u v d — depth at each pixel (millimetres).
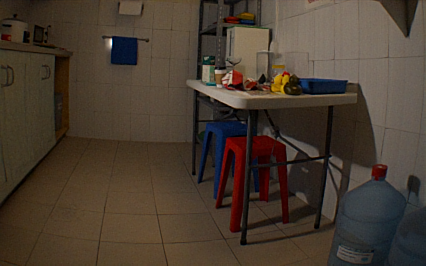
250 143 1153
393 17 999
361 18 1306
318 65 1635
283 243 1101
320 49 1629
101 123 2739
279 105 1101
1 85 1095
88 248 890
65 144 2310
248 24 2555
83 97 2708
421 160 853
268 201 1601
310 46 1734
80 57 2740
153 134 2896
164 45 3027
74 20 2751
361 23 1304
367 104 1211
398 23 1006
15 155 1193
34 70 1625
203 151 1889
